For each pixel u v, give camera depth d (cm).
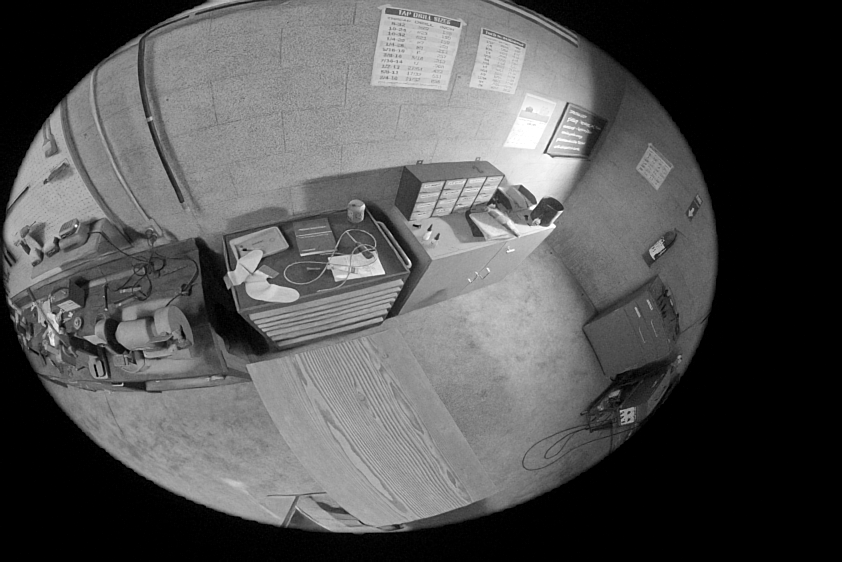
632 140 110.0
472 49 63.1
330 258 111.2
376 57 63.8
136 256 102.4
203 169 86.1
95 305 90.7
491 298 210.2
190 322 94.8
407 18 46.6
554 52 58.7
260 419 138.7
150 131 58.4
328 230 118.9
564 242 233.0
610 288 184.8
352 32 51.3
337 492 47.6
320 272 107.5
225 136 77.3
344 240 118.2
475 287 198.8
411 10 42.2
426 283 148.5
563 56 60.2
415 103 87.8
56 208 57.4
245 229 118.0
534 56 64.4
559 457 100.6
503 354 178.5
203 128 70.5
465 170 121.5
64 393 89.3
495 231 131.0
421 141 108.3
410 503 42.6
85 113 36.4
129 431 99.4
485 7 35.4
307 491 97.0
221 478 92.5
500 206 149.8
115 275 103.5
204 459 103.9
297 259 110.7
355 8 39.9
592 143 137.5
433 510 37.4
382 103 84.8
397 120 94.4
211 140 76.3
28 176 32.1
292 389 75.8
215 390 148.3
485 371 169.9
